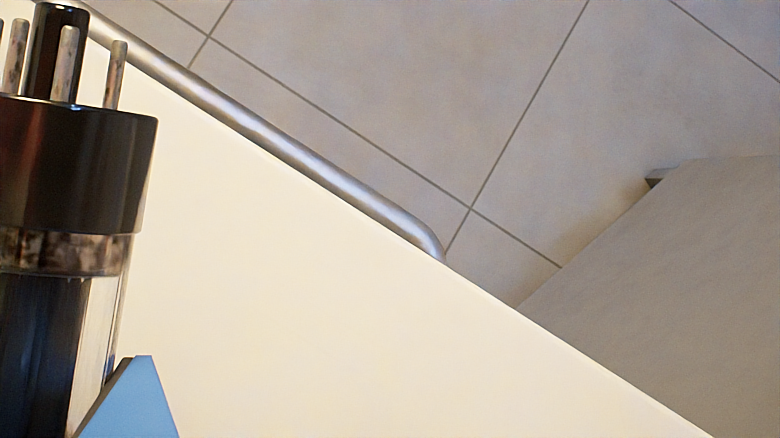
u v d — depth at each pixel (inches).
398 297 9.76
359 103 46.48
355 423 9.57
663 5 51.14
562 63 49.41
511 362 10.03
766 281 32.52
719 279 34.58
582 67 49.69
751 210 37.61
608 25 50.23
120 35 12.12
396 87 47.02
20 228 5.72
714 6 51.95
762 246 34.69
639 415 10.37
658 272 37.98
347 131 46.24
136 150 6.11
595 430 10.23
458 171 47.58
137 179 6.16
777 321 30.14
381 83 46.83
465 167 47.69
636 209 44.79
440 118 47.51
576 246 48.97
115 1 43.81
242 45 45.19
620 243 42.62
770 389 27.49
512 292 47.92
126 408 5.73
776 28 52.88
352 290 9.64
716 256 36.17
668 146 50.70
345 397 9.56
